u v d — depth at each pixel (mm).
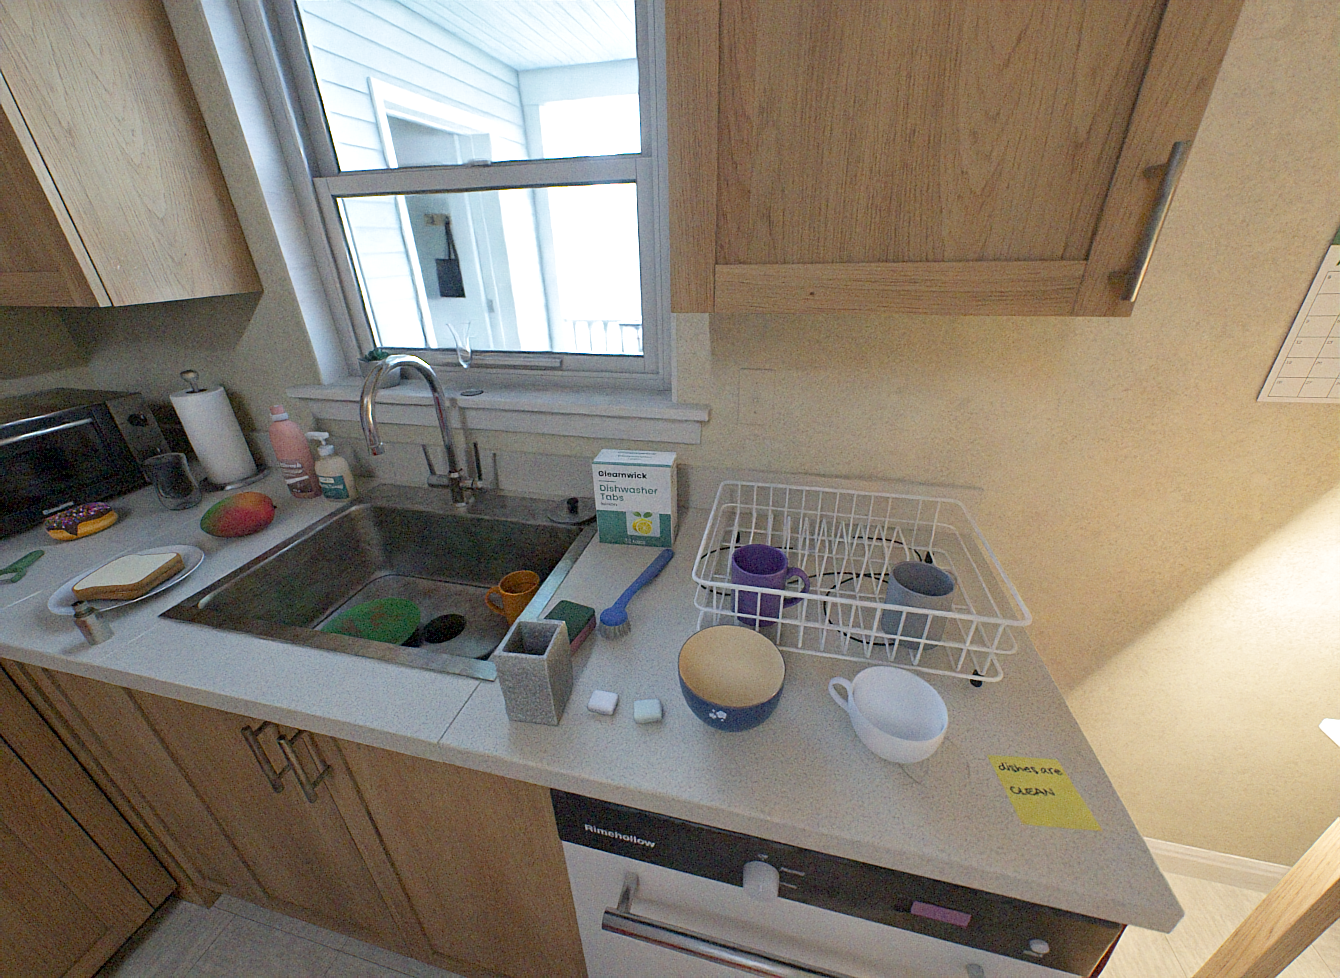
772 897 548
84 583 851
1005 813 517
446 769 705
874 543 929
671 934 584
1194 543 916
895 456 976
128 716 863
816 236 587
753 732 607
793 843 525
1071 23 465
